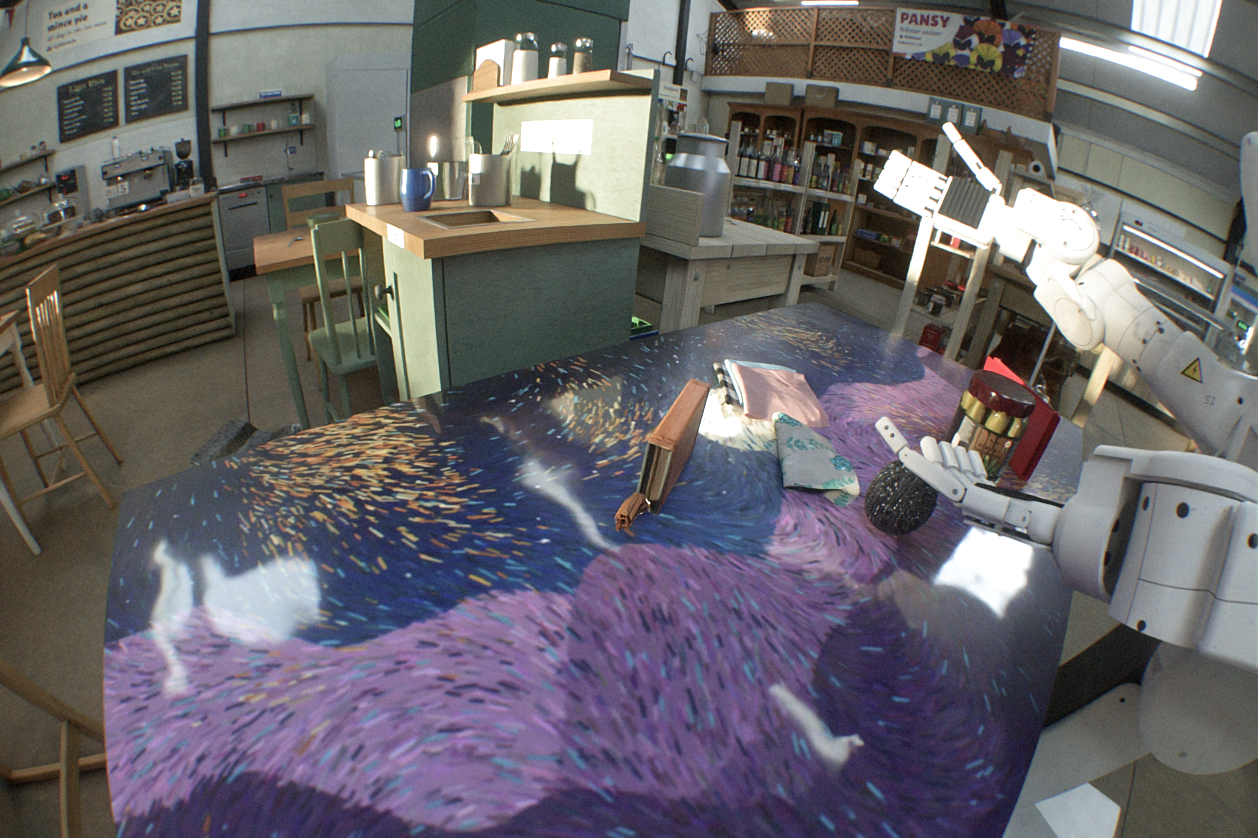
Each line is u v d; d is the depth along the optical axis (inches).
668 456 16.06
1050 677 11.11
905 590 14.94
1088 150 166.60
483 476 18.85
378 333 49.65
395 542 15.35
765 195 145.53
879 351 35.67
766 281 53.46
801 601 14.58
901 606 14.33
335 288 76.58
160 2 82.64
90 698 26.05
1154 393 12.52
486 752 9.84
